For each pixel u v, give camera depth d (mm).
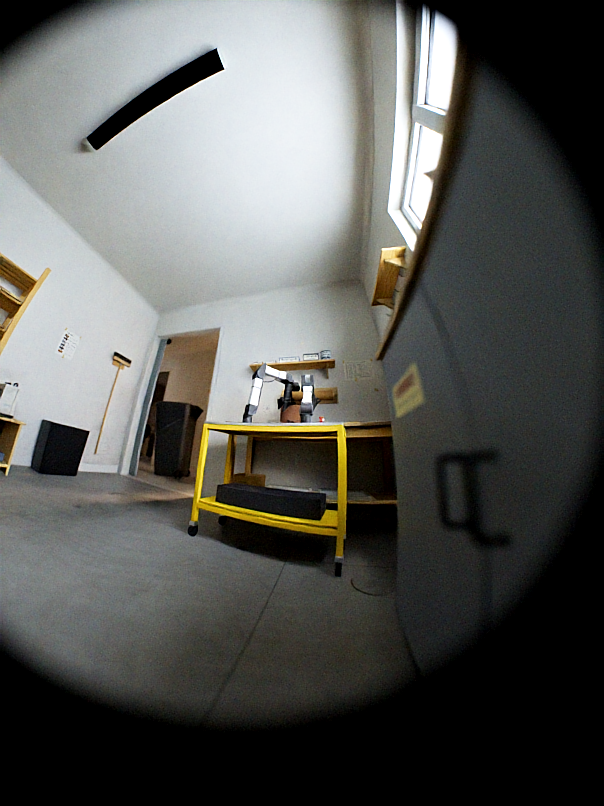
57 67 734
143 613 390
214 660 279
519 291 131
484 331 188
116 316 2716
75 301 2148
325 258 2233
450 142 160
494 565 126
